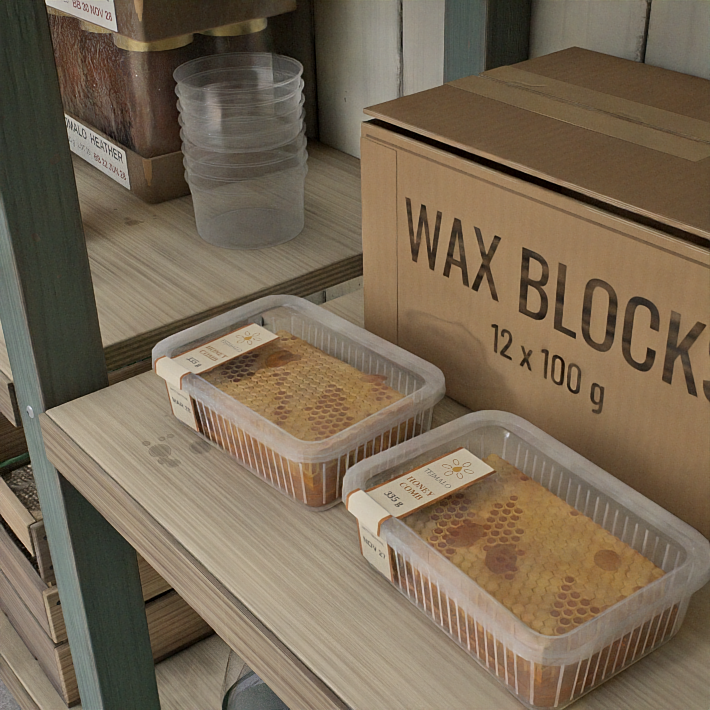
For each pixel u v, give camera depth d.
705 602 0.513
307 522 0.568
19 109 0.582
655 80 0.661
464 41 0.790
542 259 0.561
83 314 0.655
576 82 0.662
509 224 0.571
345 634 0.501
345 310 0.762
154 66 0.887
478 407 0.644
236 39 0.920
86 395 0.677
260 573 0.536
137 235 0.875
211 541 0.557
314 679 0.480
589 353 0.559
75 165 1.008
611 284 0.531
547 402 0.596
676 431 0.532
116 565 0.749
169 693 0.971
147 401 0.669
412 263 0.646
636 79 0.664
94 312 0.659
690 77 0.664
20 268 0.618
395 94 0.941
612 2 0.734
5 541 0.954
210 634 1.025
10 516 0.893
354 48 0.963
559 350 0.575
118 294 0.790
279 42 1.049
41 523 0.860
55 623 0.905
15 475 1.081
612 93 0.643
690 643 0.492
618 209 0.743
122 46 0.887
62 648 0.924
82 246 0.637
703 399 0.512
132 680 0.802
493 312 0.605
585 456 0.588
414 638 0.498
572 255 0.545
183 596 0.570
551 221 0.548
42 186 0.607
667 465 0.544
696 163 0.547
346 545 0.552
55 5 0.932
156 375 0.695
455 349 0.642
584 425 0.580
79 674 0.813
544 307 0.572
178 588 0.572
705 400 0.512
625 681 0.474
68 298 0.645
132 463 0.616
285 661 0.494
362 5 0.935
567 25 0.770
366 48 0.950
